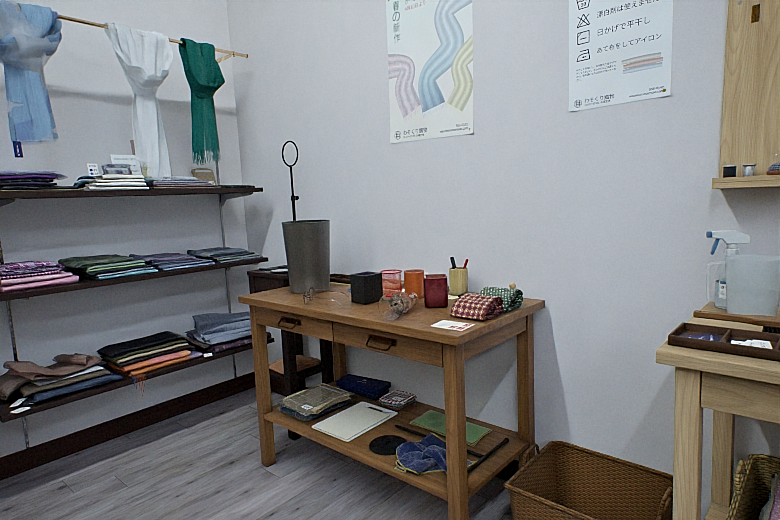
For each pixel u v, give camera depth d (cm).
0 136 213.9
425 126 205.8
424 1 198.8
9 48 188.4
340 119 238.0
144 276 224.7
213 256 257.4
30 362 225.9
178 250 272.5
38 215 225.0
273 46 263.8
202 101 248.8
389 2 210.2
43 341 229.0
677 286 152.4
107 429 250.0
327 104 242.6
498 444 178.0
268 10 262.7
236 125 294.4
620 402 168.0
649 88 150.6
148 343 244.6
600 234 165.3
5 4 189.6
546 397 185.5
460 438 147.3
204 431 255.2
